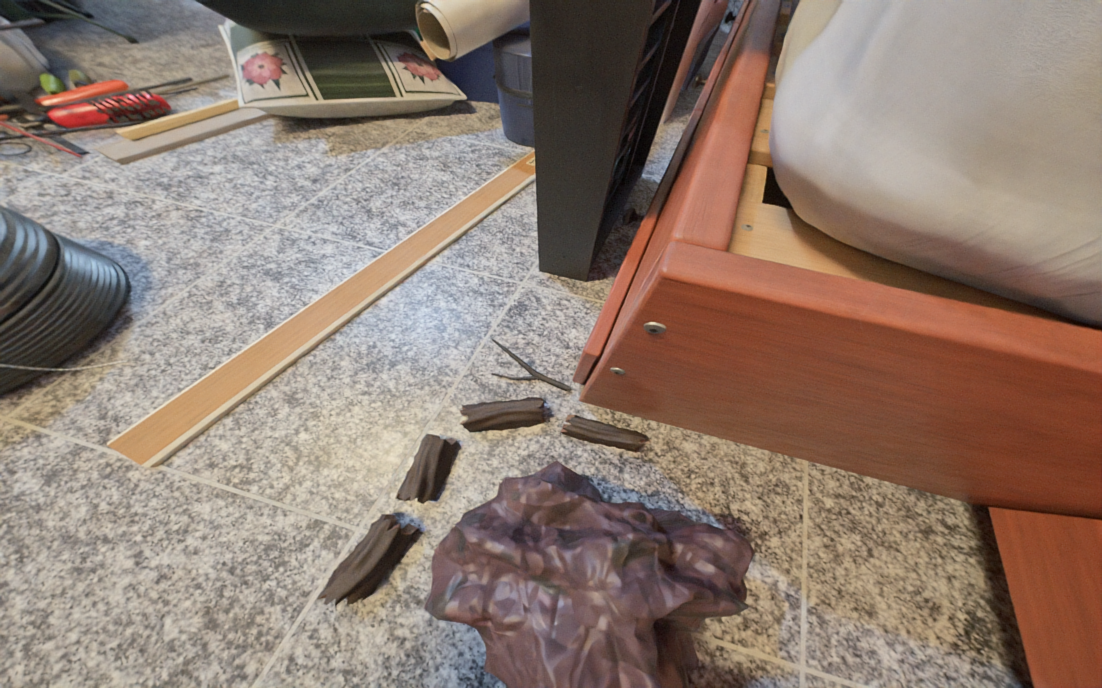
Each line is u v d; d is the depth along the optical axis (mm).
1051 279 107
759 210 176
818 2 176
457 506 352
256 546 325
